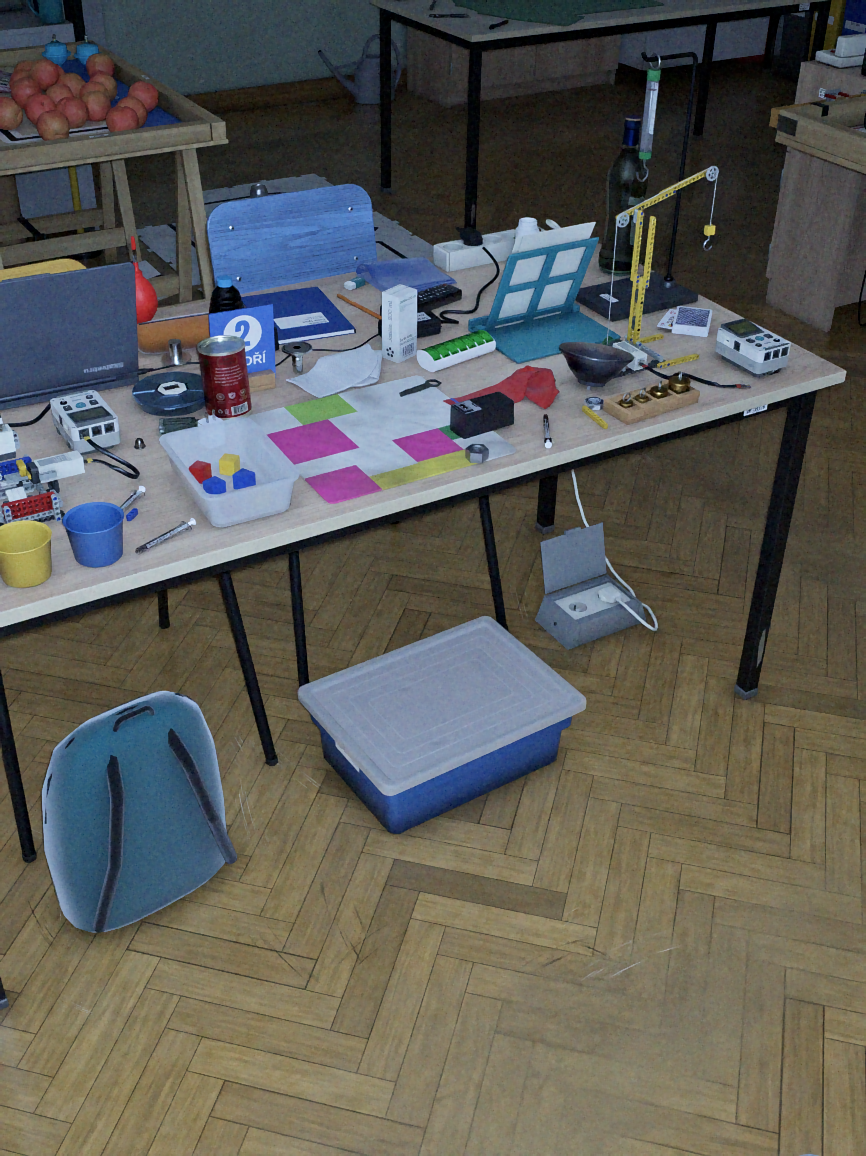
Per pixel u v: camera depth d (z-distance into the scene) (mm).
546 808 2357
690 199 5210
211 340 2014
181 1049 1929
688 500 3265
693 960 2080
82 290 1964
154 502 1827
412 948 2090
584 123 6102
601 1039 1955
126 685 2627
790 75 6827
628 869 2238
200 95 6046
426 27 4620
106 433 1923
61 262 2293
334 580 2948
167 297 4024
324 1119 1838
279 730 2522
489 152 5695
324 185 5267
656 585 2952
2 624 1615
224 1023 1968
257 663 2693
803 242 4120
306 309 2378
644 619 2830
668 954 2089
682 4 4815
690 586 2951
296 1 6077
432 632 2791
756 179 5439
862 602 2910
